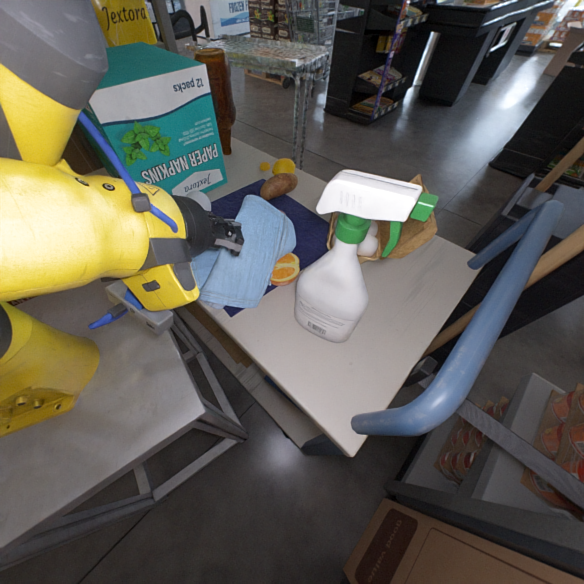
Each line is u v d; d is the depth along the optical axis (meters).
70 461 0.392
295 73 1.210
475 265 0.481
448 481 0.856
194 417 0.425
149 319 0.286
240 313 0.440
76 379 0.441
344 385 0.366
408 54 2.819
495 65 3.403
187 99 0.492
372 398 0.355
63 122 0.160
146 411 0.432
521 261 0.275
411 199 0.185
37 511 0.357
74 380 0.438
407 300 0.450
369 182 0.200
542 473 0.319
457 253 0.516
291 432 0.906
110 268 0.189
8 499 0.366
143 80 0.430
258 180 0.680
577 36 3.461
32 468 0.387
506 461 0.569
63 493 0.369
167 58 0.504
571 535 0.350
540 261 0.360
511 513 0.448
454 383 0.200
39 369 0.384
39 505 0.361
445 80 3.023
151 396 0.447
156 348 0.500
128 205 0.187
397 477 0.967
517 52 4.468
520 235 0.403
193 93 0.493
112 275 0.205
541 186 0.647
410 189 0.190
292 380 0.371
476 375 0.207
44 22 0.115
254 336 0.414
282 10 3.223
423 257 0.511
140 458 0.412
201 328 1.159
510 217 0.581
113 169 0.603
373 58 2.688
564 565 0.343
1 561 0.379
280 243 0.436
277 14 3.363
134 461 0.399
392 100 3.036
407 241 0.411
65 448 0.402
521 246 0.294
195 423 0.445
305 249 0.523
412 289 0.464
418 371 0.354
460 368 0.207
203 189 0.645
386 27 2.242
